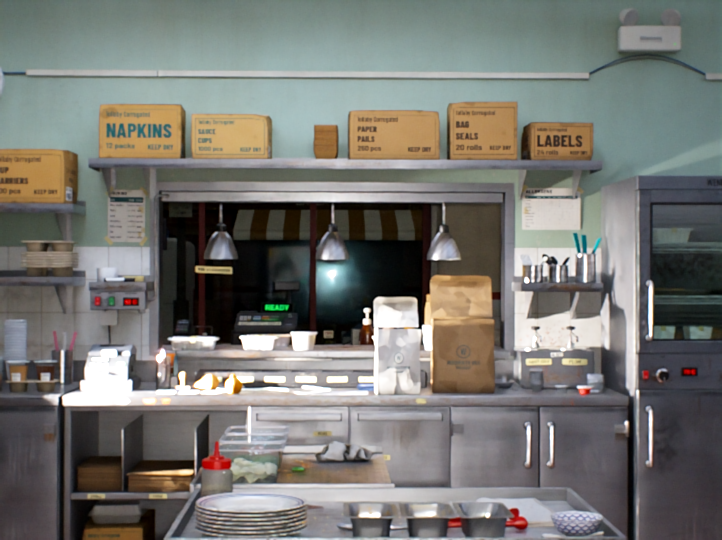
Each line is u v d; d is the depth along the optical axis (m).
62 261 5.740
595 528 2.665
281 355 5.837
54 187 5.705
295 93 6.011
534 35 6.035
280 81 6.009
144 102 5.995
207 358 5.999
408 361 5.362
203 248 10.554
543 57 6.036
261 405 5.335
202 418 5.970
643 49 5.964
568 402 5.332
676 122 6.049
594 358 6.038
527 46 6.035
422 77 6.007
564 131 5.779
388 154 5.750
